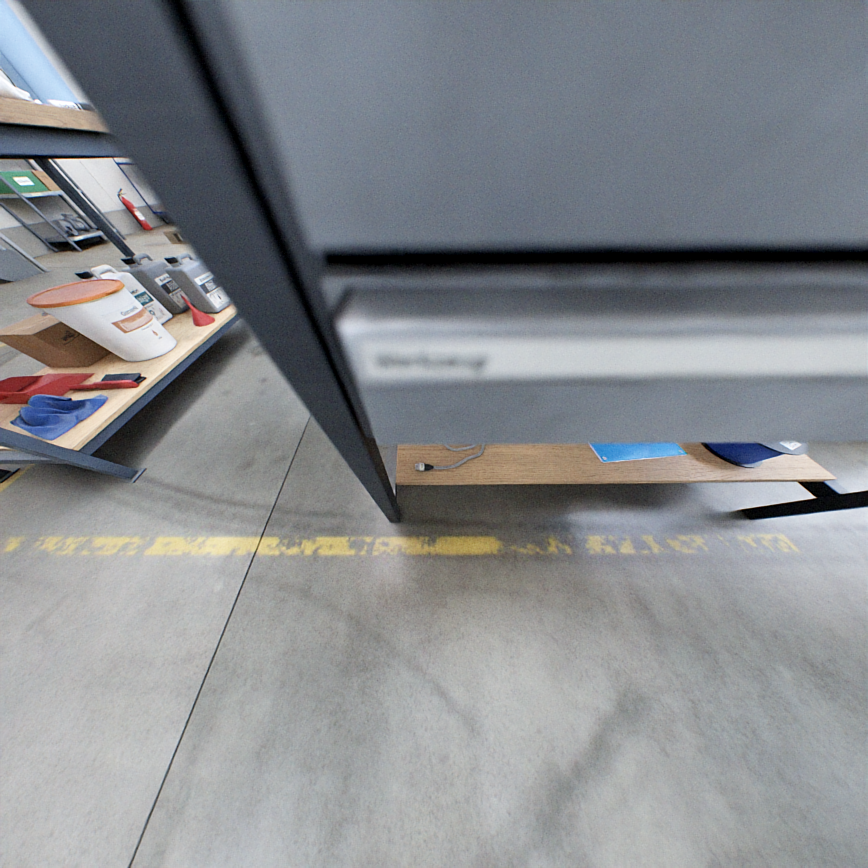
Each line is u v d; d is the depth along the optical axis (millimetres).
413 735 432
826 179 52
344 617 547
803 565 607
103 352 952
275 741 429
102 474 806
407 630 531
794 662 489
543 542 651
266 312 98
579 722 440
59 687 474
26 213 2742
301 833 368
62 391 795
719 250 272
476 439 168
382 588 584
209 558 631
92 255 2823
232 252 79
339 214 58
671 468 564
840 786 390
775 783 393
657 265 77
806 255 211
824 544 639
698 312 60
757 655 497
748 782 394
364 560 626
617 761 411
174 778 402
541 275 72
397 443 174
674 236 62
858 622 530
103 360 939
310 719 446
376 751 420
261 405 1033
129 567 618
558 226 60
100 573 609
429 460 586
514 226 60
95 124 682
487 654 503
